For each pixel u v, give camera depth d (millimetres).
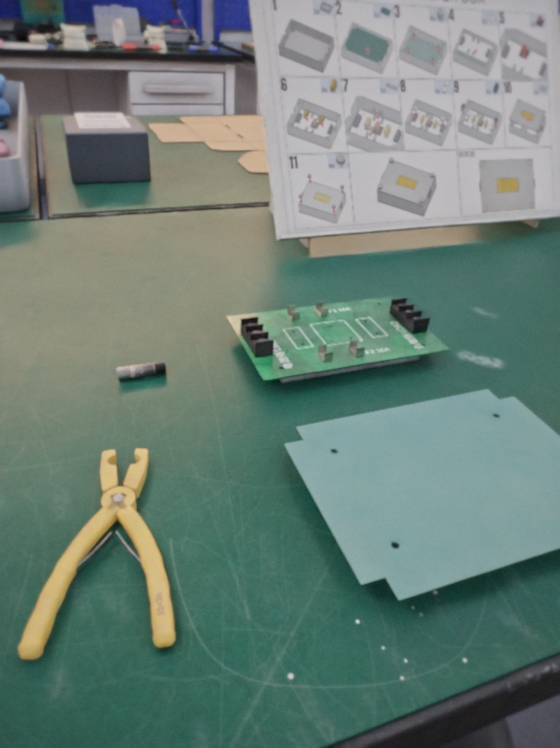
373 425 395
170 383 446
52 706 243
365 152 698
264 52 645
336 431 387
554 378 485
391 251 707
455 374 481
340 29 673
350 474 353
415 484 349
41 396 422
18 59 2244
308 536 328
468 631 284
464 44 732
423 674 265
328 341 484
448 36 723
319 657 268
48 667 257
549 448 385
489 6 739
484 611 294
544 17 770
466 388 464
